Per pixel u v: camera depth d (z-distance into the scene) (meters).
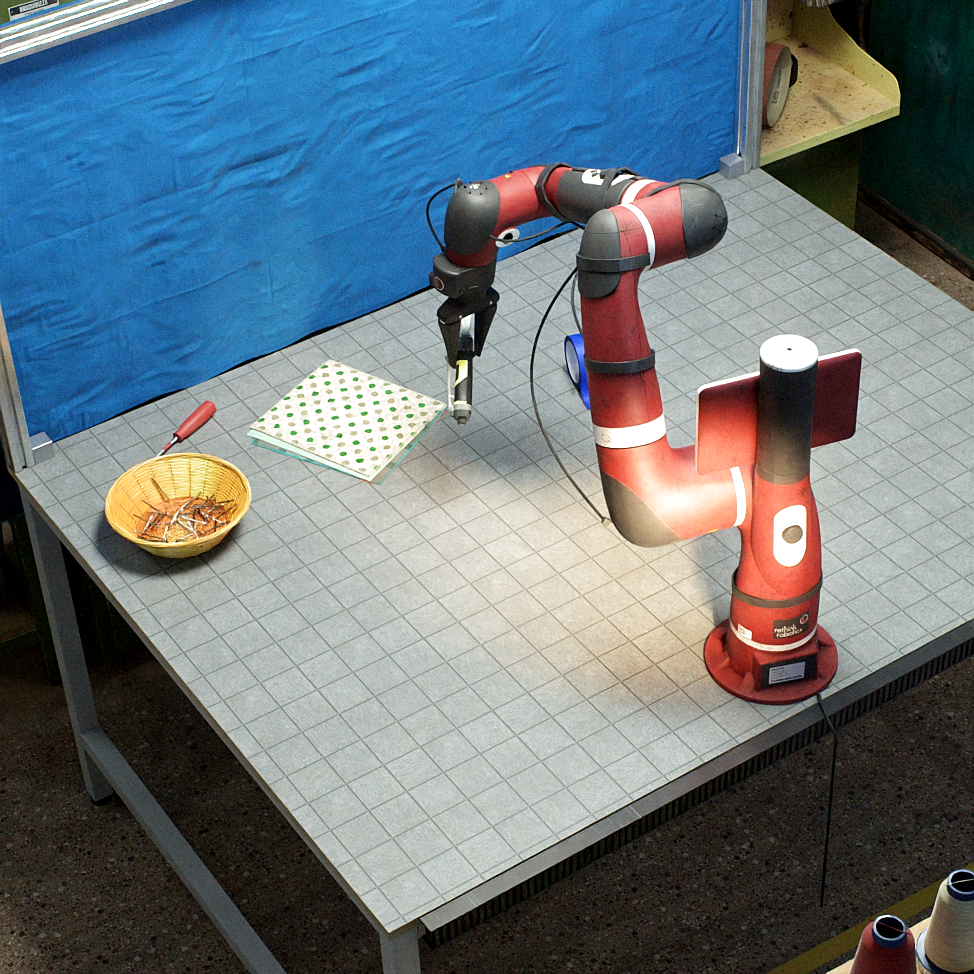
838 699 3.522
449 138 4.243
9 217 3.784
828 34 5.259
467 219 3.570
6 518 4.453
